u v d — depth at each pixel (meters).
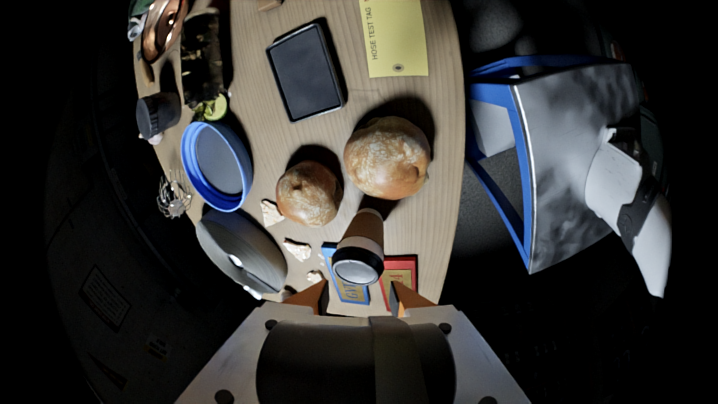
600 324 0.484
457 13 0.463
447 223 0.274
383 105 0.194
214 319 1.920
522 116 0.153
